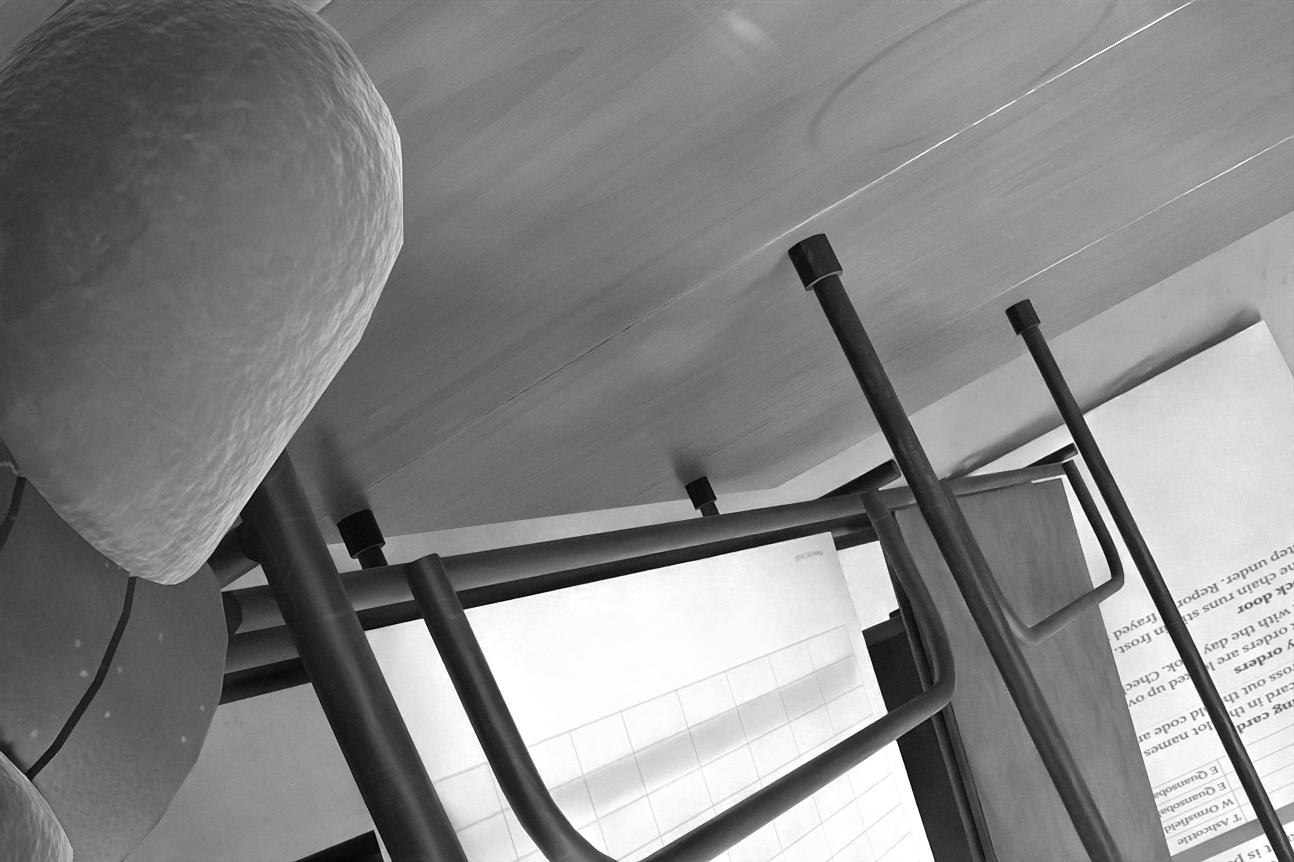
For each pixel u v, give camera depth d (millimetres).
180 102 67
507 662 261
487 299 357
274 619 192
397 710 182
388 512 506
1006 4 331
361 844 267
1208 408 851
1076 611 539
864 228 454
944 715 460
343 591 183
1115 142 493
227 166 68
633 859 279
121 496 66
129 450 65
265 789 1053
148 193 66
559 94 271
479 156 280
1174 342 858
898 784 415
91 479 64
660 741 302
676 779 304
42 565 63
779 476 857
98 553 67
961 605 486
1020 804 485
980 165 447
